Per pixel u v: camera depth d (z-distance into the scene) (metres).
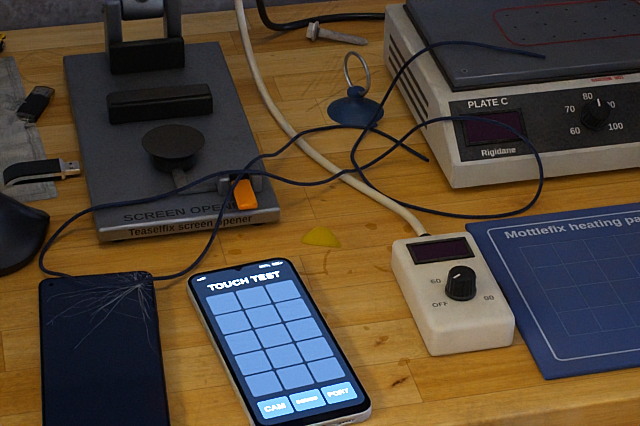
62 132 1.224
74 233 1.115
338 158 1.202
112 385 0.971
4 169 1.178
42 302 1.034
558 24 1.240
